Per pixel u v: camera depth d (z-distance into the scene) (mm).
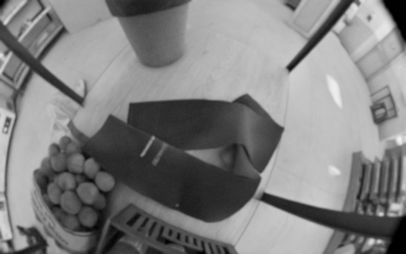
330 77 774
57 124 454
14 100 521
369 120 760
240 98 424
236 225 322
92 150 311
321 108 648
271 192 501
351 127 649
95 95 406
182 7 241
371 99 1005
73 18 596
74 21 636
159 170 351
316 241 396
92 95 406
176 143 376
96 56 653
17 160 392
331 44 1101
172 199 331
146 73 436
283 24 919
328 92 706
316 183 512
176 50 394
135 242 190
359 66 1129
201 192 314
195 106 408
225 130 348
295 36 874
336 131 614
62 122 462
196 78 439
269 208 480
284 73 483
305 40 893
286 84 466
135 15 203
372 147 636
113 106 398
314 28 740
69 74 614
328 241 375
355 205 337
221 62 466
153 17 228
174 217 324
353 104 745
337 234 341
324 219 109
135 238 185
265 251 412
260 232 446
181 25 304
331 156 560
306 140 576
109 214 307
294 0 1031
